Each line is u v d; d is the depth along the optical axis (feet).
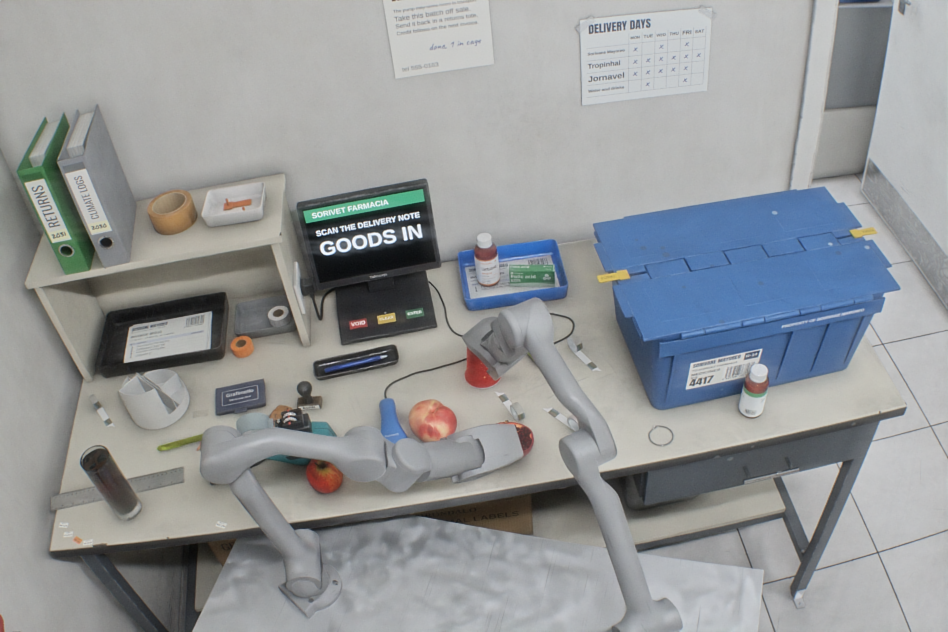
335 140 6.052
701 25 5.766
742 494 7.659
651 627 4.451
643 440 5.469
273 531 4.693
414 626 5.068
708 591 5.033
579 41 5.765
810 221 5.612
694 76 6.055
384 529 5.601
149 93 5.555
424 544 5.492
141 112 5.643
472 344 5.246
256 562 5.484
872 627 7.168
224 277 6.683
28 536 5.173
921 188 10.110
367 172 6.279
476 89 5.927
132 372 6.301
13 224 5.722
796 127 6.493
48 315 6.146
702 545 8.088
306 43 5.499
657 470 5.480
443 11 5.472
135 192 6.081
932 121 9.506
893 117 10.459
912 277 10.474
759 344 5.251
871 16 10.374
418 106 5.958
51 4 4.964
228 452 4.141
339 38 5.511
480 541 5.472
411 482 4.506
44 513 5.488
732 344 5.196
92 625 5.825
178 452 5.736
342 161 6.182
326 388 6.052
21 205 5.892
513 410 5.700
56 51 5.201
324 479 5.256
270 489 5.454
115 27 5.175
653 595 5.061
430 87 5.867
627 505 7.677
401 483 4.485
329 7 5.347
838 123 11.492
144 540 5.227
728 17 5.753
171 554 7.938
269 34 5.412
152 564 7.376
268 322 6.589
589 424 4.259
